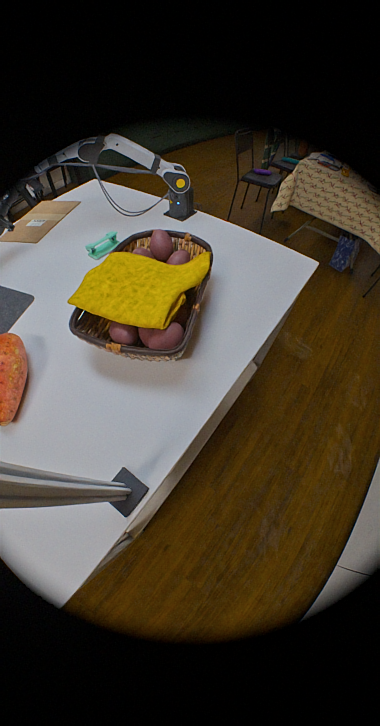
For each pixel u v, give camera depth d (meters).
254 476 1.160
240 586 0.936
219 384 0.482
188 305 0.546
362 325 1.631
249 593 0.922
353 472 1.166
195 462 1.186
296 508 1.091
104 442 0.424
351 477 1.155
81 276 0.625
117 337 0.448
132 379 0.484
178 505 1.094
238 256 0.673
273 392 1.372
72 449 0.417
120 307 0.431
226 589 0.931
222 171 2.826
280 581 0.943
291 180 1.479
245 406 1.329
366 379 1.425
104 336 0.500
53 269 0.640
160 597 0.911
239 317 0.565
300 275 0.643
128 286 0.447
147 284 0.447
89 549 0.344
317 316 1.652
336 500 1.104
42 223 0.758
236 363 0.506
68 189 2.590
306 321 1.626
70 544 0.346
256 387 1.384
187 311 0.534
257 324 0.556
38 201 2.350
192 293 0.564
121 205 0.811
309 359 1.482
